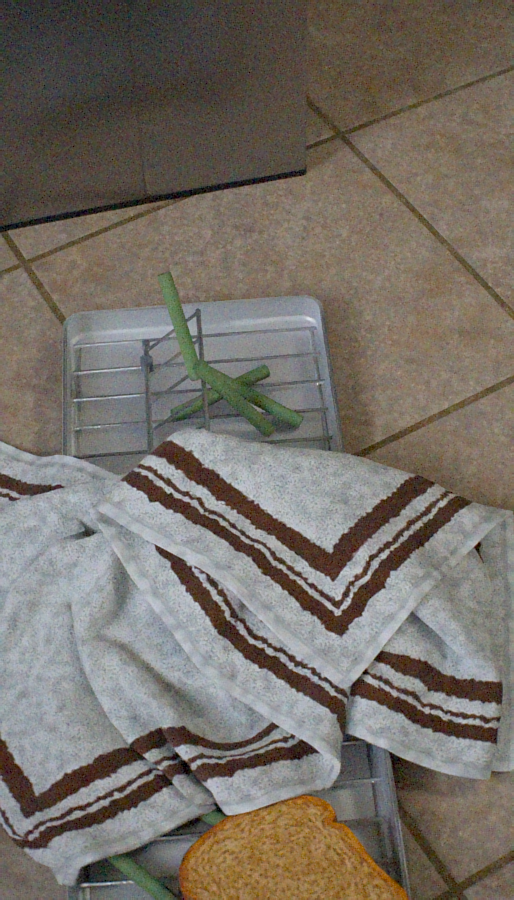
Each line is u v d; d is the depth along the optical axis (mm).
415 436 1097
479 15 1429
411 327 1165
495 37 1405
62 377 1100
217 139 1219
